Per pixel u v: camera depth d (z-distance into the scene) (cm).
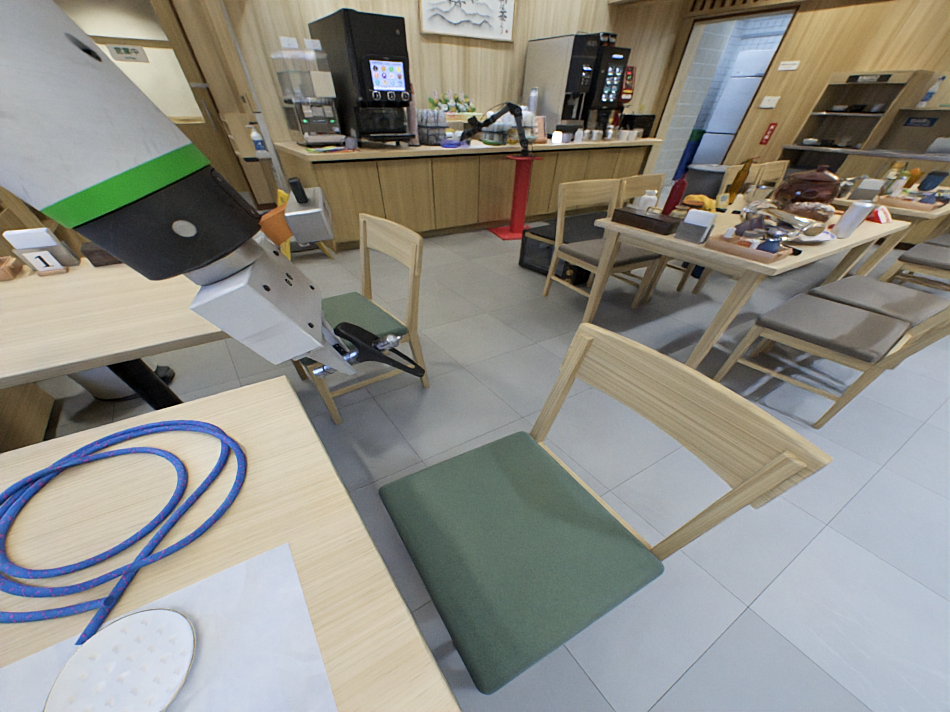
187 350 184.3
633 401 67.1
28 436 122.8
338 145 293.0
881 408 156.8
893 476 127.7
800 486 123.7
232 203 25.1
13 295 90.9
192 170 22.7
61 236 243.8
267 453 51.7
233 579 38.0
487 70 355.8
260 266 29.1
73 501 45.1
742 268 127.7
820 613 92.6
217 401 60.3
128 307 86.7
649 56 434.7
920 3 301.3
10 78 16.7
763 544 107.0
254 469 49.4
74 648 33.0
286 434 54.6
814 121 364.5
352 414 148.6
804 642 87.5
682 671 82.7
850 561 103.4
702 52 452.6
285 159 301.4
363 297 149.2
